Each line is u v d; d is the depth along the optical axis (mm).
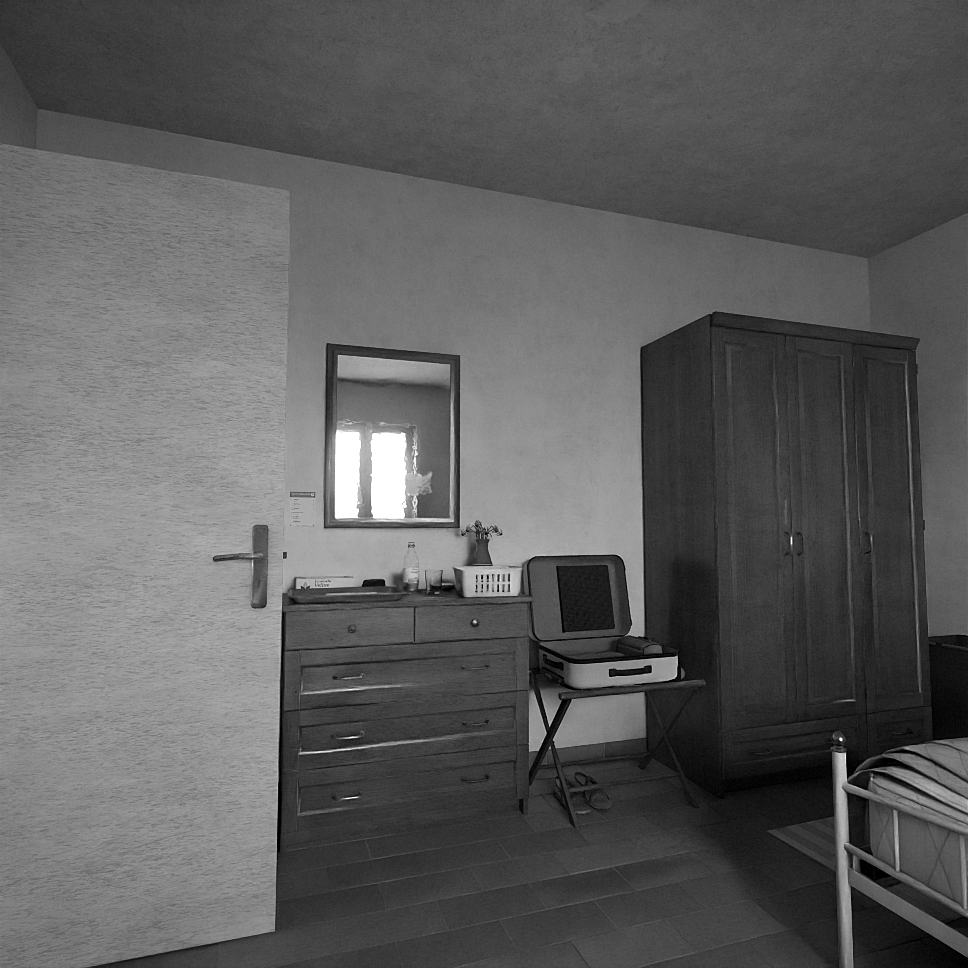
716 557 2682
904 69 2261
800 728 2754
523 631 2503
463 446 2944
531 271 3112
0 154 1654
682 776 2629
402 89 2364
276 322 1850
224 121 2550
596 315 3213
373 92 2380
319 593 2537
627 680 2529
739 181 2990
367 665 2310
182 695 1712
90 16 2027
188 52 2180
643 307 3306
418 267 2928
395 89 2364
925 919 1399
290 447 2697
